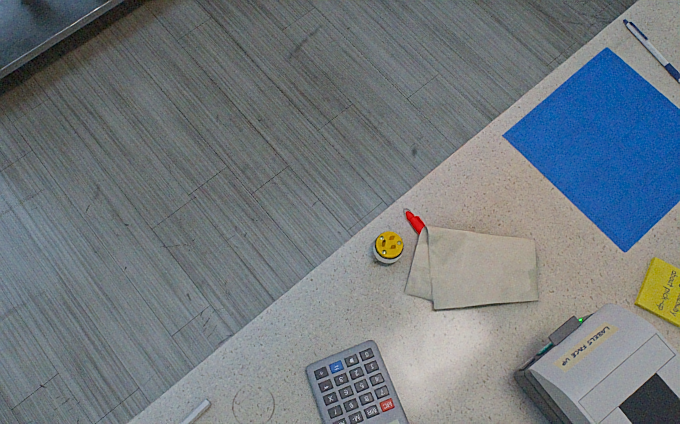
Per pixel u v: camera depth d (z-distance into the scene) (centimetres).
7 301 169.4
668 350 63.1
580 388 61.8
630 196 83.8
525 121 87.6
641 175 84.8
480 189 84.1
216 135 187.6
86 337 166.2
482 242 79.2
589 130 87.3
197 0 204.8
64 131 187.6
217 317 168.4
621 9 205.1
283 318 77.7
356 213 179.2
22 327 167.0
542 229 82.2
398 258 77.6
